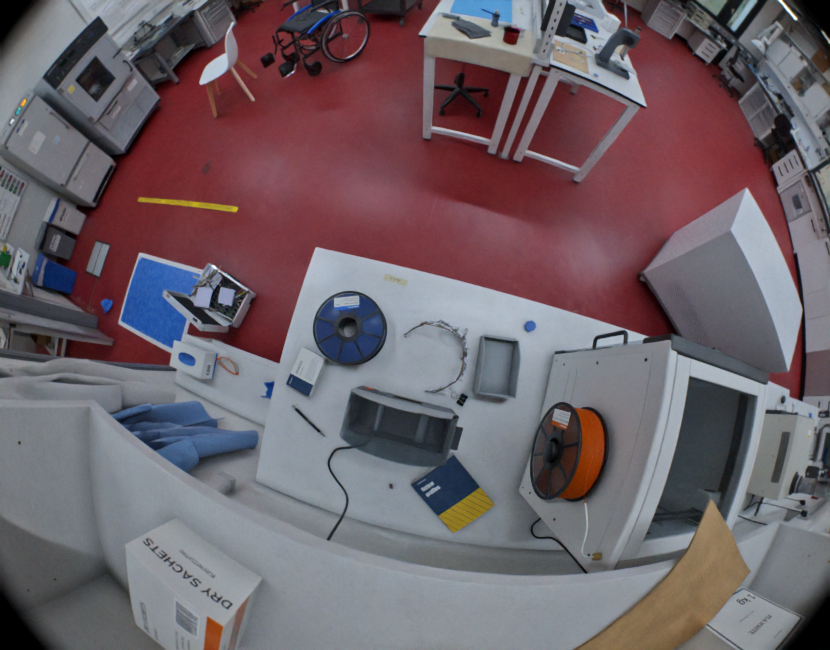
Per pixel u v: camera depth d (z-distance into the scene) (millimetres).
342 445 794
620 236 1857
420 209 1883
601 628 166
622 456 395
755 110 2035
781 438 555
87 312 1740
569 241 1846
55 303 1347
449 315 854
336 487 772
